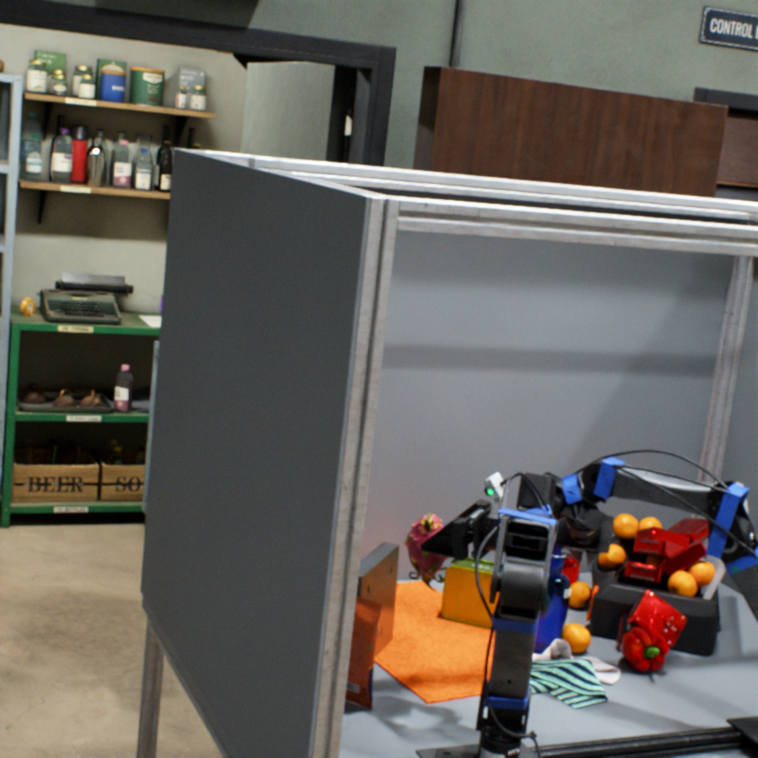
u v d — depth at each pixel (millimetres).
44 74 5680
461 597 2699
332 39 3043
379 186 2665
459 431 2910
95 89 5886
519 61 3225
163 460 2546
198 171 2359
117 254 6125
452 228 1686
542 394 2972
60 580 5204
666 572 2740
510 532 1883
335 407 1712
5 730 3954
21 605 4912
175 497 2456
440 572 2972
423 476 2900
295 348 1860
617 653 2647
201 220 2333
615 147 3199
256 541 2003
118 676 4403
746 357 3095
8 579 5155
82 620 4835
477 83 2940
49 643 4604
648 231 1812
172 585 2461
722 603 3013
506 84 2984
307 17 3010
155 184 6046
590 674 2457
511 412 2951
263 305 1998
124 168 5886
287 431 1884
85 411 5785
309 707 1776
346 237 1690
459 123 2938
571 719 2321
